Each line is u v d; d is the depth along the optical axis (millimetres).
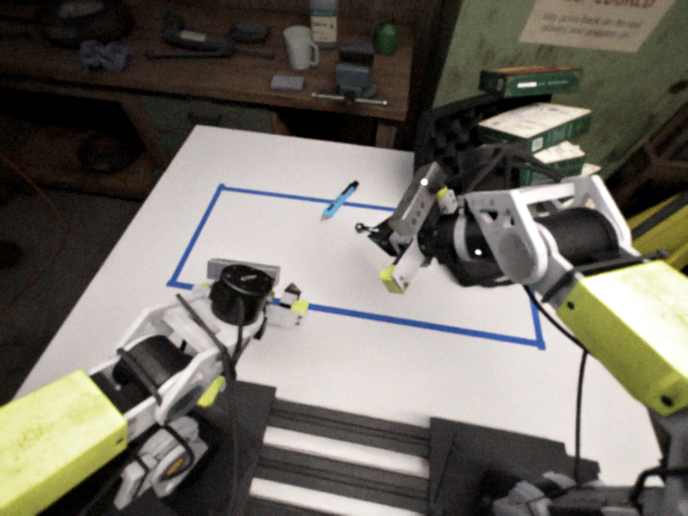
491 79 600
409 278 363
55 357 566
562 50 940
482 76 639
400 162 857
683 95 988
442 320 617
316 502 462
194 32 1153
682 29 853
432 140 630
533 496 314
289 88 1044
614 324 183
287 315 435
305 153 870
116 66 1091
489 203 262
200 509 413
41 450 204
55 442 209
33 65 1112
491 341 596
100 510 274
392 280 353
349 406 532
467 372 565
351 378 556
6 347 1458
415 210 320
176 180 806
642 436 516
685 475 153
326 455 494
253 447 451
